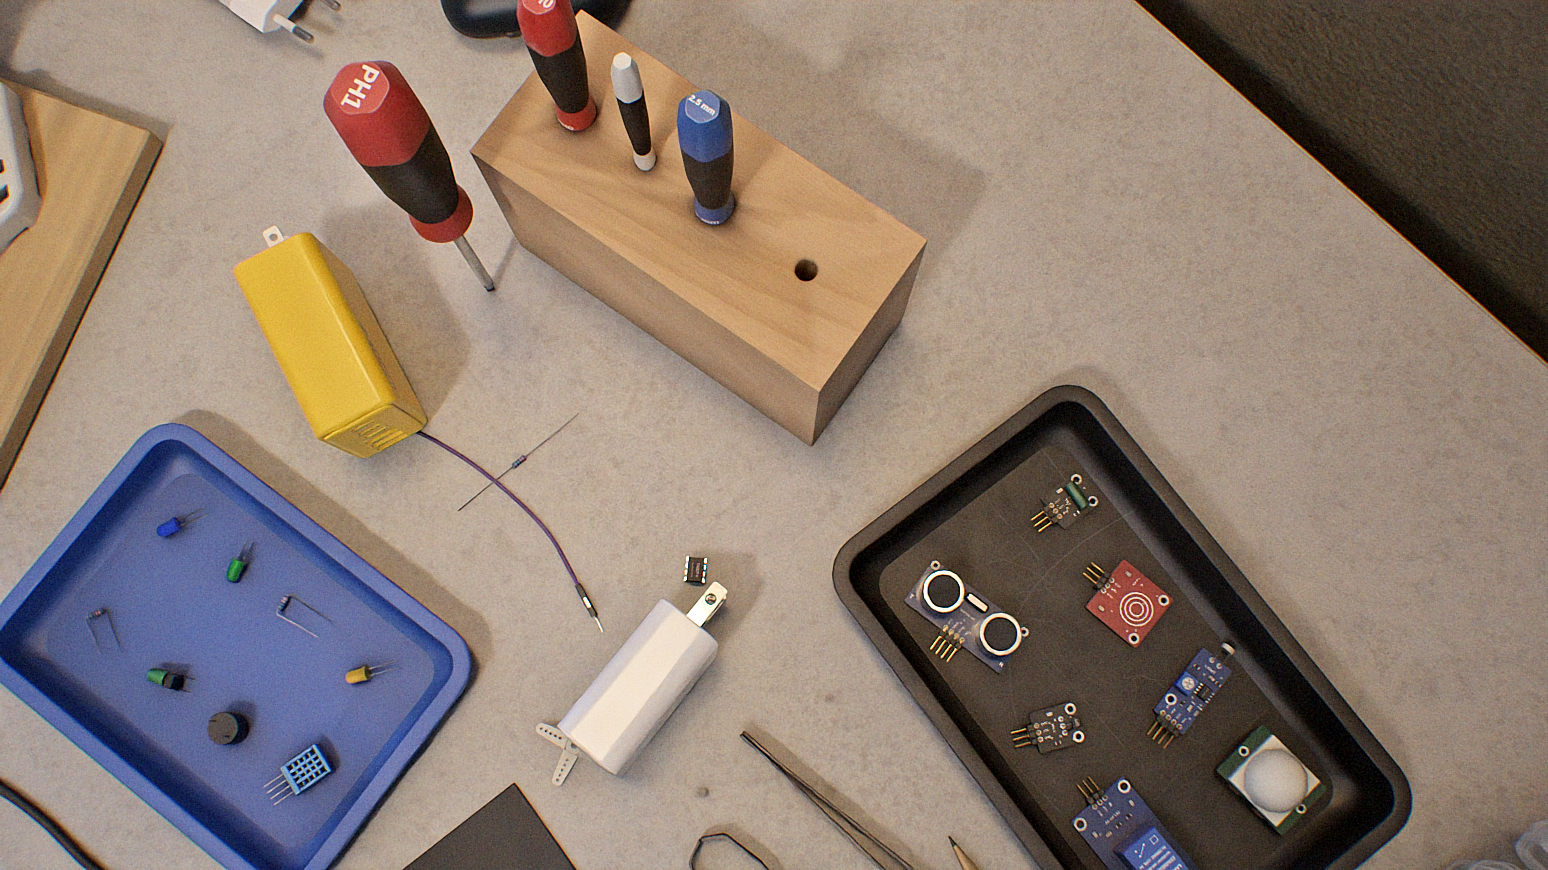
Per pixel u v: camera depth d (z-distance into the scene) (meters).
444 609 0.513
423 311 0.537
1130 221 0.542
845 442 0.525
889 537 0.504
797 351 0.438
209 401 0.530
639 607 0.513
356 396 0.468
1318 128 0.631
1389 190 0.625
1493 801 0.496
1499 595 0.511
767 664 0.508
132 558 0.515
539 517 0.520
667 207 0.448
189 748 0.501
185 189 0.548
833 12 0.561
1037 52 0.557
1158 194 0.544
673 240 0.446
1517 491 0.519
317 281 0.473
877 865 0.484
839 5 0.562
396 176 0.395
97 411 0.529
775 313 0.441
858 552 0.491
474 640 0.511
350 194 0.547
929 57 0.557
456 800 0.499
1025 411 0.501
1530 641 0.508
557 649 0.510
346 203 0.546
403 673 0.506
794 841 0.495
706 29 0.560
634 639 0.460
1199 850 0.491
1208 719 0.500
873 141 0.550
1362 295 0.535
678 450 0.525
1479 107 0.543
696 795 0.499
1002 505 0.517
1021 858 0.493
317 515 0.521
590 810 0.498
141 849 0.496
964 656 0.506
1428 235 0.627
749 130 0.453
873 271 0.443
